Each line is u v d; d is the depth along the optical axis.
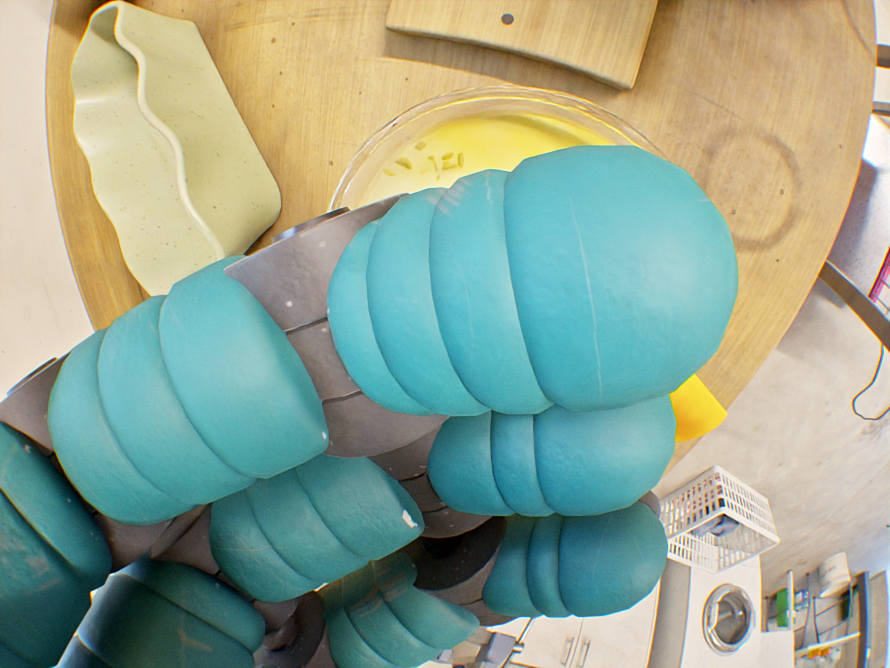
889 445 0.645
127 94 0.205
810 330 0.771
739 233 0.137
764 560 1.347
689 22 0.094
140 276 0.231
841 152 0.081
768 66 0.084
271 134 0.213
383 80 0.170
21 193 0.199
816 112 0.080
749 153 0.115
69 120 0.209
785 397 0.917
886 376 0.603
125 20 0.112
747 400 1.005
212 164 0.179
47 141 0.200
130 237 0.225
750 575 1.216
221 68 0.195
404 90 0.170
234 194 0.192
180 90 0.161
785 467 1.031
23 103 0.148
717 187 0.132
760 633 0.957
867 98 0.051
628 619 1.273
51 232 0.260
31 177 0.205
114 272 0.359
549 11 0.108
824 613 1.120
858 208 0.429
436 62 0.155
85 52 0.137
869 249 0.448
